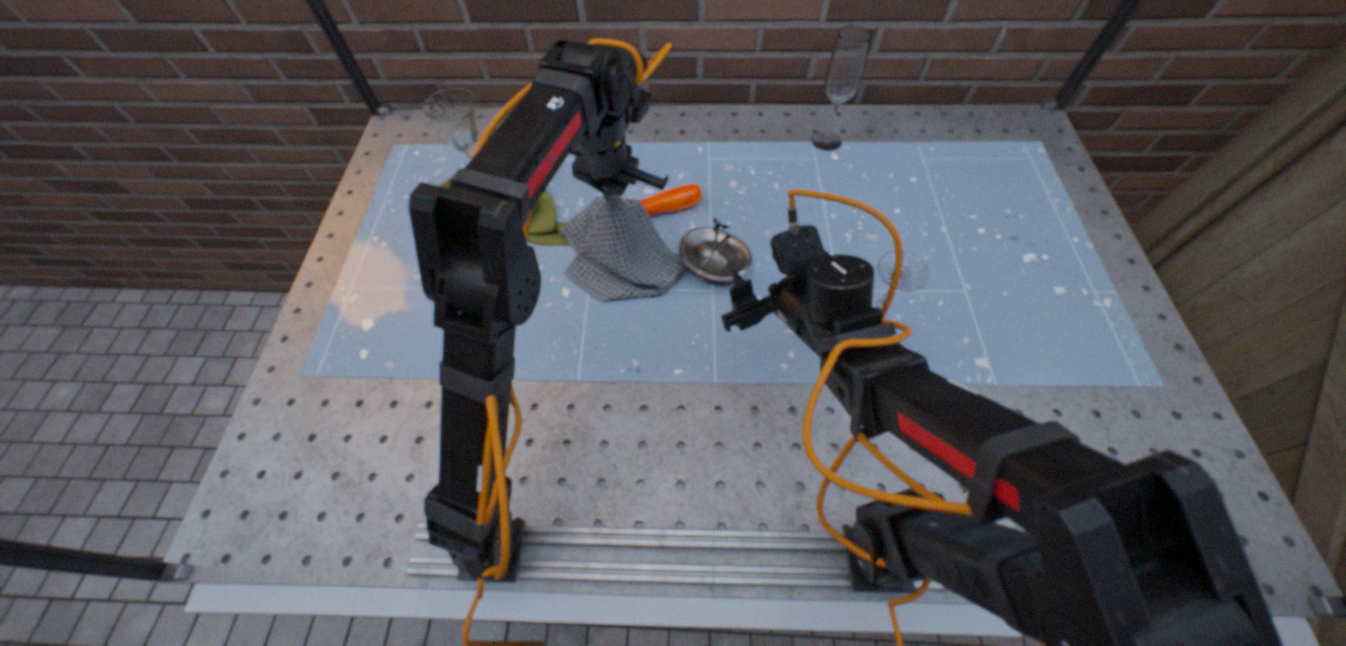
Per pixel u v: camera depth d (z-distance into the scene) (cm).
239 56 113.3
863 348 54.1
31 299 195.4
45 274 191.3
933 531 45.6
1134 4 90.3
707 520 68.9
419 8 102.7
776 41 105.3
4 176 148.8
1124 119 116.7
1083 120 117.3
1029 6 97.4
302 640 136.4
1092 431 73.4
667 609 64.0
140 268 185.1
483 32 106.4
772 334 82.7
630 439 74.8
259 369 82.1
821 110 109.6
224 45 111.3
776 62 109.1
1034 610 34.7
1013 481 33.2
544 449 74.4
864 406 49.3
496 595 65.3
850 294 51.1
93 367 179.8
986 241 90.8
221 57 113.7
